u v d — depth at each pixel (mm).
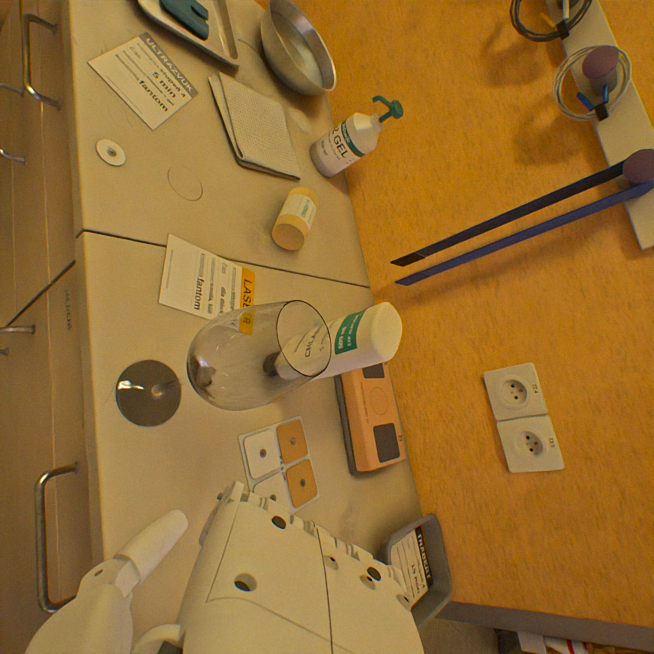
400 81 831
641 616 547
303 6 1022
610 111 587
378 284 838
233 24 700
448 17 772
